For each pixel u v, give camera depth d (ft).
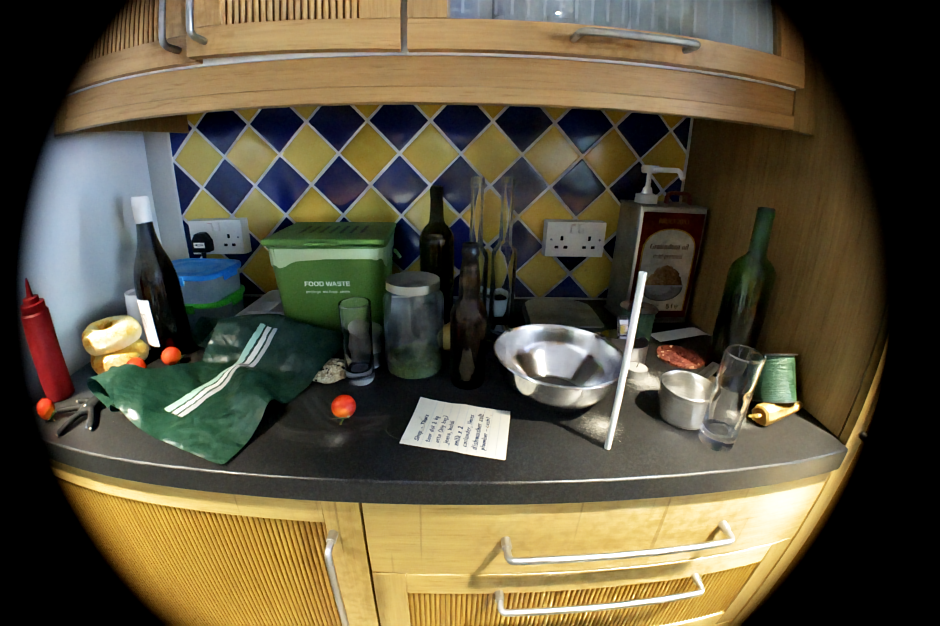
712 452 1.543
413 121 2.827
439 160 2.924
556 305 2.982
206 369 2.111
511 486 1.432
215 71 1.629
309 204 3.032
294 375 2.077
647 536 1.611
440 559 1.640
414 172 2.954
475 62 1.639
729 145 2.415
